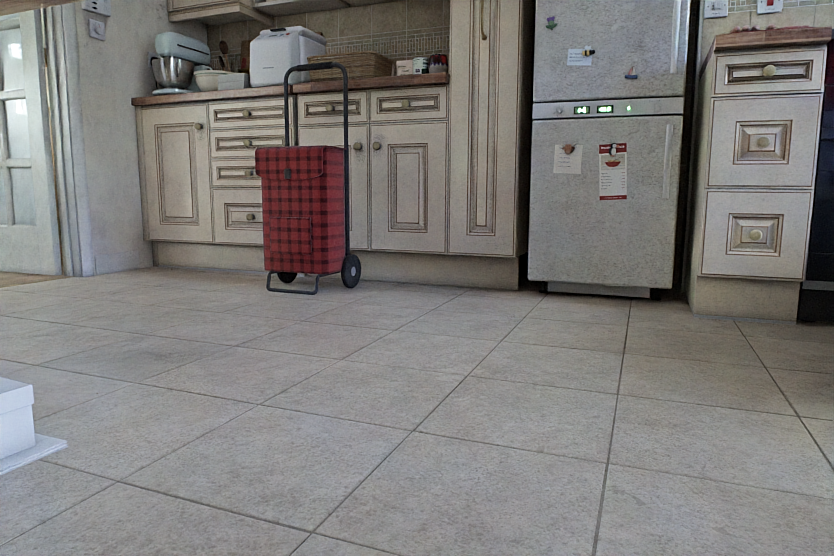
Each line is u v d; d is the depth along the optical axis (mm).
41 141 2702
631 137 2121
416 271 2617
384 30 3056
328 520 738
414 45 3006
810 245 1760
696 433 1008
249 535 703
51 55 2643
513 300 2243
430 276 2595
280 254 2388
